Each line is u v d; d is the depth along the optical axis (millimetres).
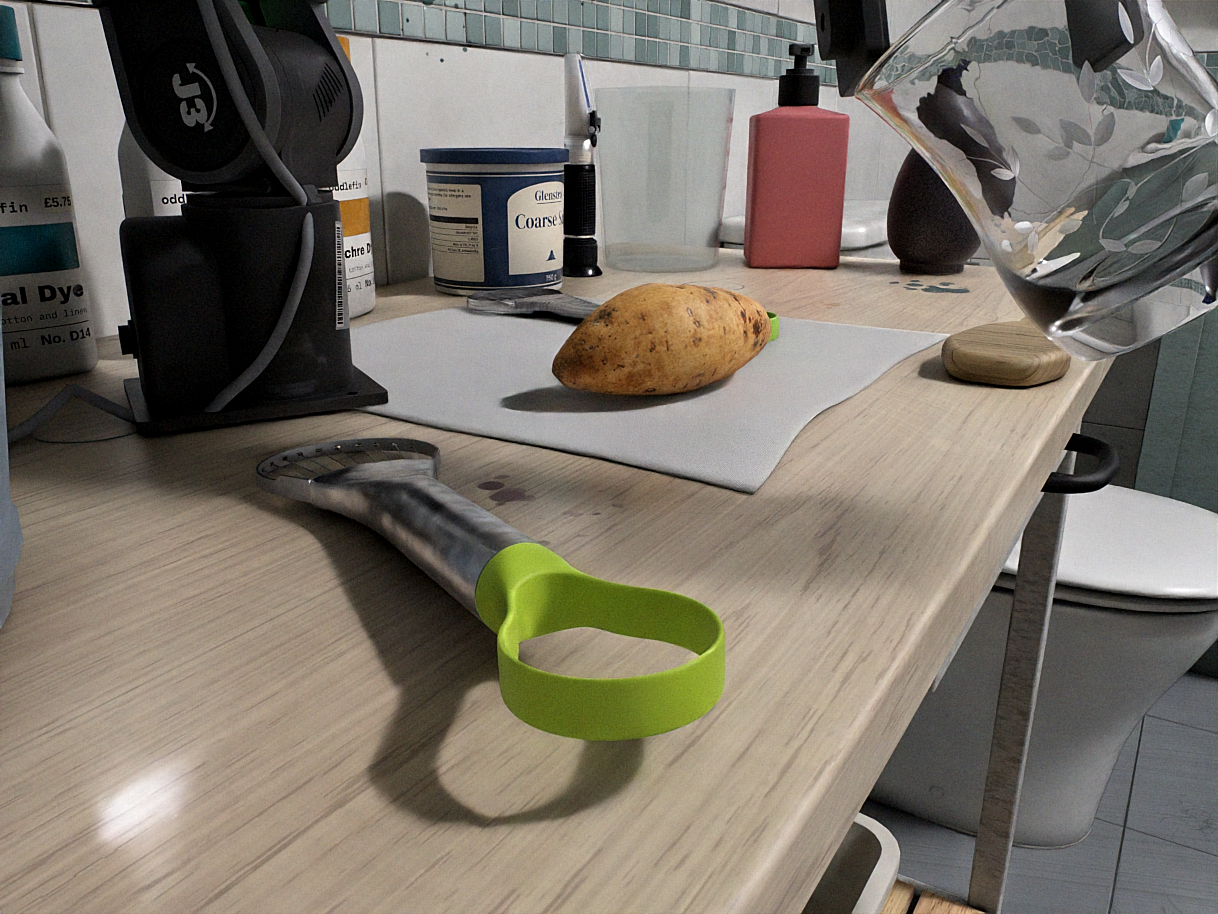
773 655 226
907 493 326
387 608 248
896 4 1709
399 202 767
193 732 197
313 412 411
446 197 689
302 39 408
